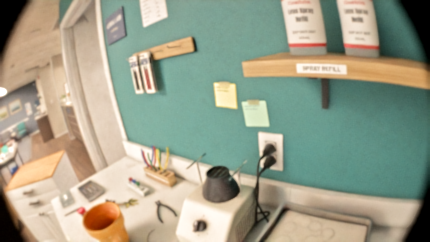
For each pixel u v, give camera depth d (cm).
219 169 52.5
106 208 54.8
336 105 40.9
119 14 74.2
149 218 64.1
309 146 48.9
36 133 668.2
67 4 118.2
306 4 25.8
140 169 98.0
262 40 46.0
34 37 189.7
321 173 49.1
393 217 34.4
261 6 42.2
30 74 456.7
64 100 422.4
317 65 23.3
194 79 63.8
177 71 66.9
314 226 38.8
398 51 26.1
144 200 74.2
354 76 20.6
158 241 53.7
